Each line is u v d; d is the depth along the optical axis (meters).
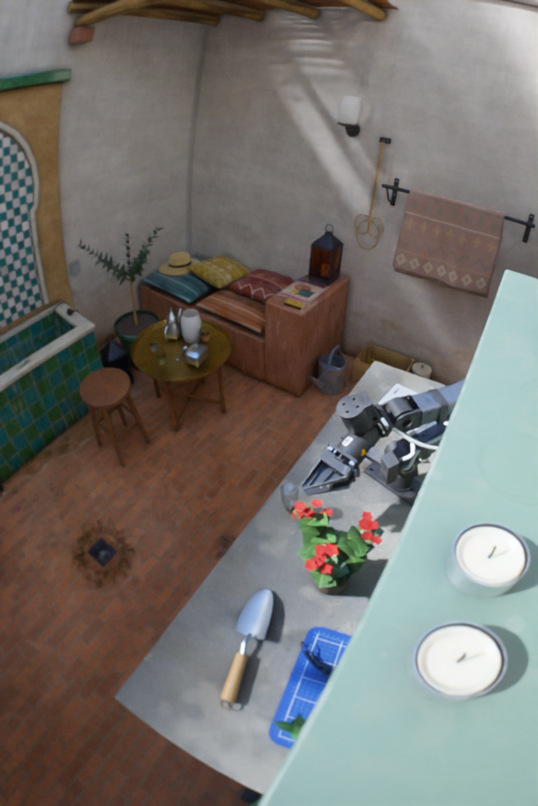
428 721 0.099
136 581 1.140
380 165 2.388
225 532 1.541
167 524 1.463
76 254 1.987
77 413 1.749
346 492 0.968
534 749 0.084
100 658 0.740
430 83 2.108
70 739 0.362
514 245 2.338
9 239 1.387
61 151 1.616
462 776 0.073
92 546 1.178
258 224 2.809
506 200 2.252
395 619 0.145
